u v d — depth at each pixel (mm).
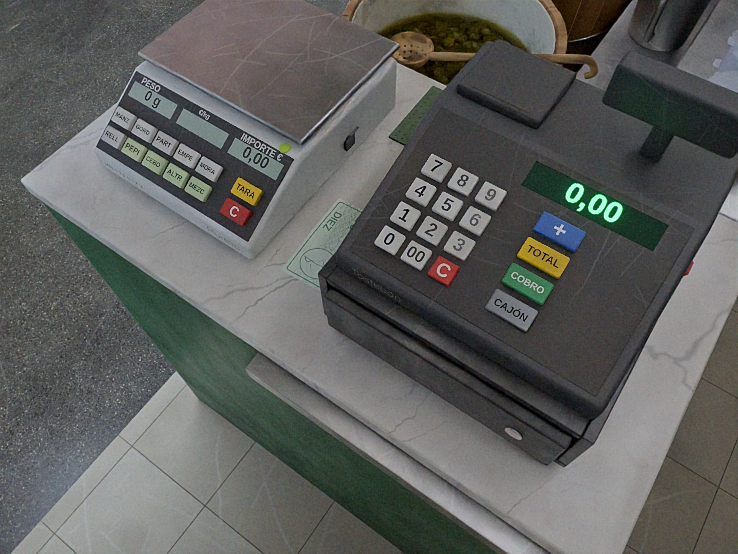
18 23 2329
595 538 572
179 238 746
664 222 529
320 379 653
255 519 1425
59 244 1817
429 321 569
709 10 1112
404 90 872
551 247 543
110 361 1628
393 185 587
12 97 2129
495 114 588
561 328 525
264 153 694
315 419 671
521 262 545
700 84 488
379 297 584
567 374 515
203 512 1434
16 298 1726
